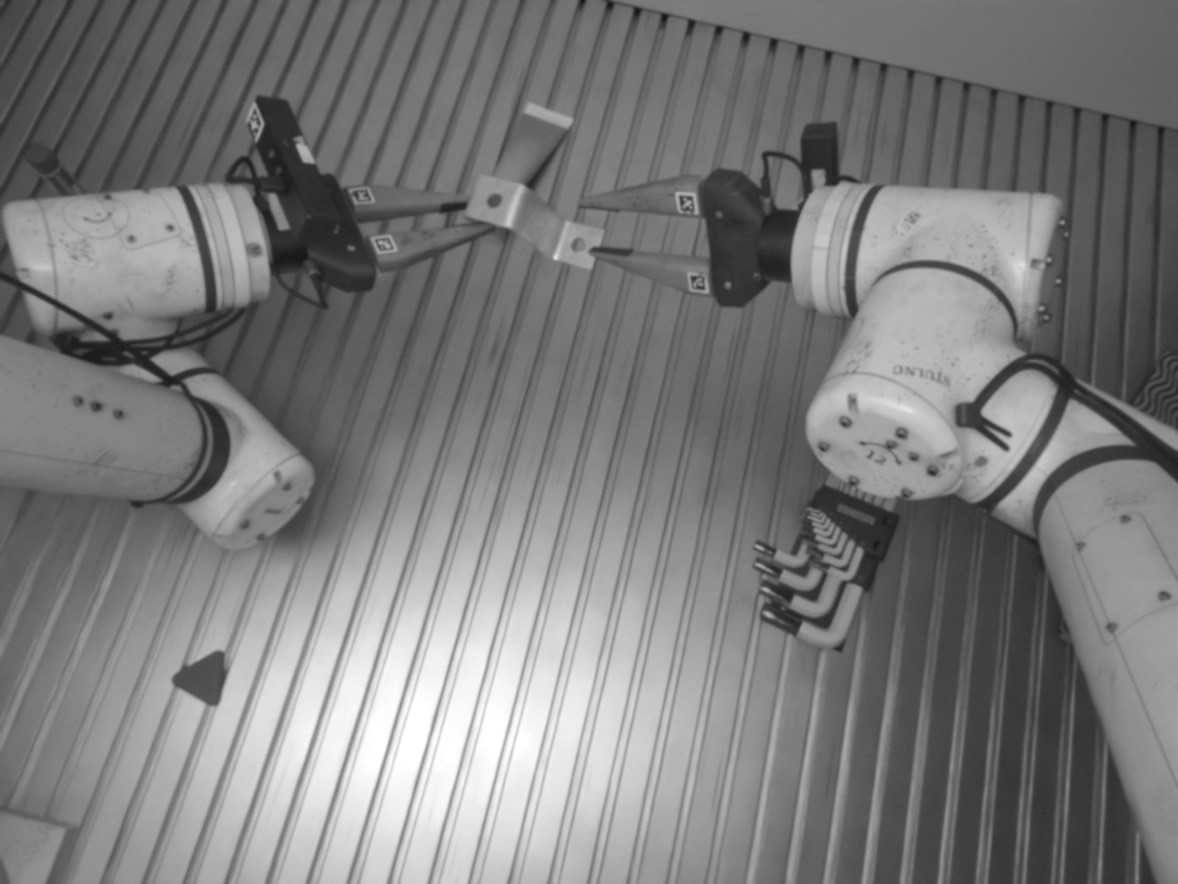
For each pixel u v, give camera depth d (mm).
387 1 1144
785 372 1012
